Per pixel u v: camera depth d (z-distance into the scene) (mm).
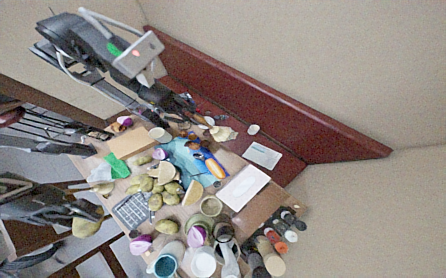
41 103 841
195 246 364
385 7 255
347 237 318
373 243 274
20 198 191
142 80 215
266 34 437
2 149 1368
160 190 470
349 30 309
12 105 779
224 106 981
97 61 197
